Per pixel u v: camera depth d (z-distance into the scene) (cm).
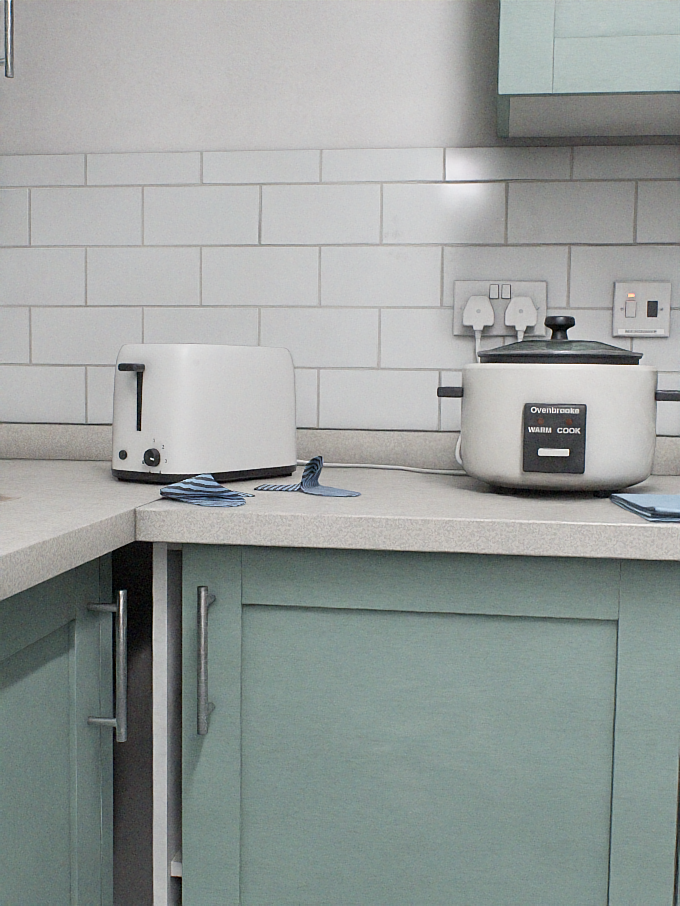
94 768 123.8
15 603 102.4
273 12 178.5
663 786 120.5
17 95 185.8
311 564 124.6
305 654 126.2
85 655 120.3
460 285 175.6
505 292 174.3
